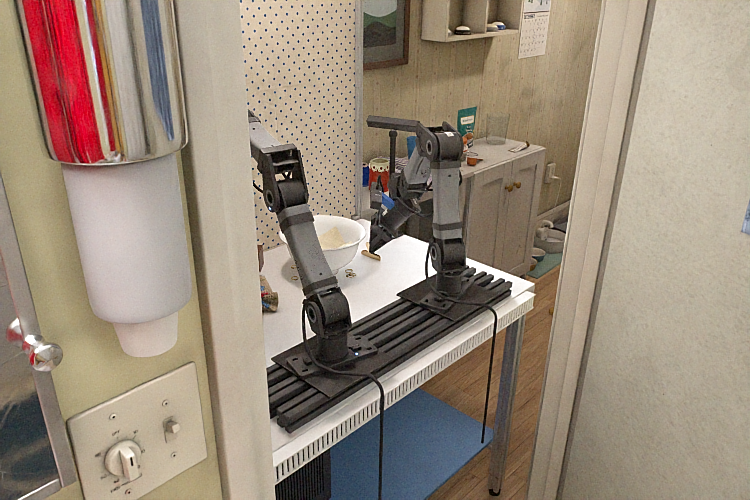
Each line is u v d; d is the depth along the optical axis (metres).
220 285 0.544
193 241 0.527
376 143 2.767
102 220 0.393
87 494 0.524
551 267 3.682
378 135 2.761
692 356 1.087
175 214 0.422
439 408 2.156
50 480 0.472
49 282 0.452
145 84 0.364
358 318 1.596
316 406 1.236
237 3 0.480
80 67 0.345
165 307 0.432
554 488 1.628
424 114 2.948
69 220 0.448
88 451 0.512
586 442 1.447
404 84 2.783
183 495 0.612
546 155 3.954
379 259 1.897
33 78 0.355
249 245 0.561
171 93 0.383
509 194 3.045
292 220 1.314
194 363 0.565
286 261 1.890
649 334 1.193
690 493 1.126
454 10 2.868
